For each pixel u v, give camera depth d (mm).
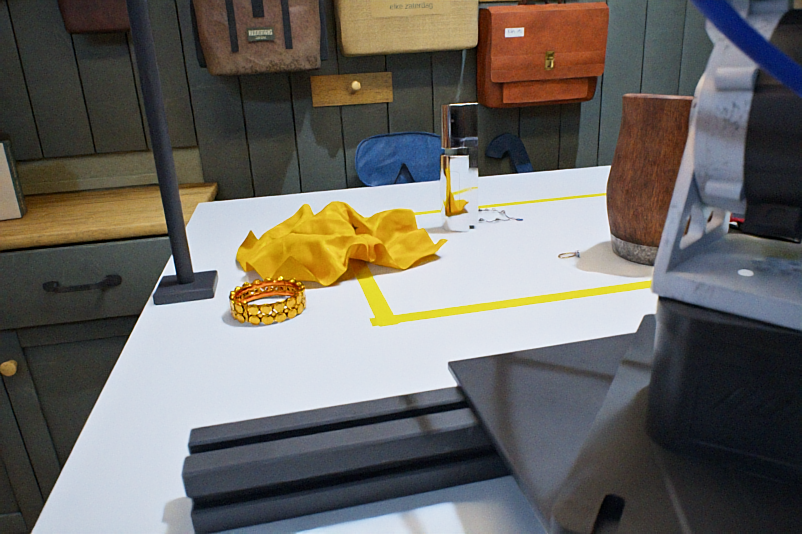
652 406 250
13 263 1105
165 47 1421
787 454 219
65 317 1159
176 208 572
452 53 1564
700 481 226
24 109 1402
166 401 406
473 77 1597
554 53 1482
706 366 225
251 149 1543
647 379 300
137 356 474
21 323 1145
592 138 1726
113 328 1221
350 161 1606
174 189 567
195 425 377
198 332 513
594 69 1522
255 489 290
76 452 354
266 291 579
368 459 291
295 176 1590
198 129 1500
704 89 218
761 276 228
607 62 1658
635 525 207
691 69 1717
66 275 1132
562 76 1512
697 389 230
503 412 296
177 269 592
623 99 587
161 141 548
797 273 229
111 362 1252
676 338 230
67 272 1131
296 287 564
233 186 1565
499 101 1532
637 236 610
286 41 1289
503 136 1646
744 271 233
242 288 560
